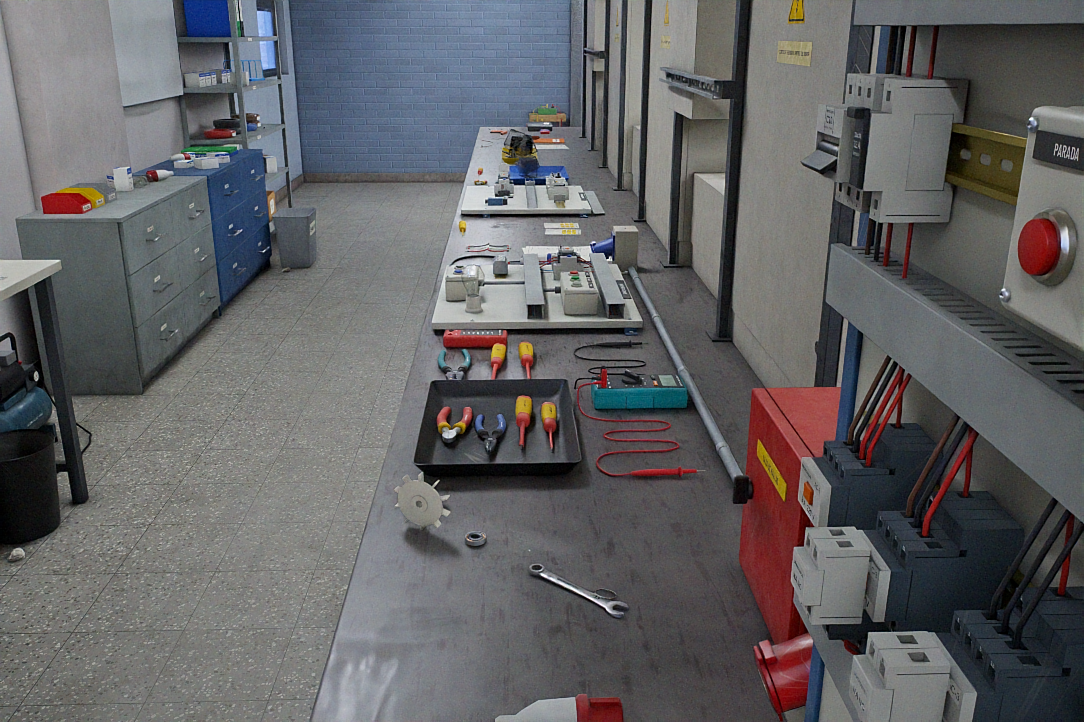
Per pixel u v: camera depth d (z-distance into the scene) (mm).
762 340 2001
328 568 2924
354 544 3060
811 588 526
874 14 614
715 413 1872
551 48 9873
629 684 1097
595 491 1555
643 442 1740
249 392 4333
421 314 5523
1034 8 427
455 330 2281
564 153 5772
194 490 3414
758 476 1225
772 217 1915
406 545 1391
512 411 1871
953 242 593
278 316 5476
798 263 1745
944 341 520
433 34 9783
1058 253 355
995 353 465
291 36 9730
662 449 1711
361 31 9747
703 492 1553
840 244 698
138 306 4221
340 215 8436
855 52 1384
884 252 642
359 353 4857
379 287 6096
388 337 5110
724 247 2245
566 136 6685
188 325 4872
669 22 3115
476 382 1946
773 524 1157
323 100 9953
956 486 592
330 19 9698
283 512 3261
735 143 2166
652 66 3493
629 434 1774
